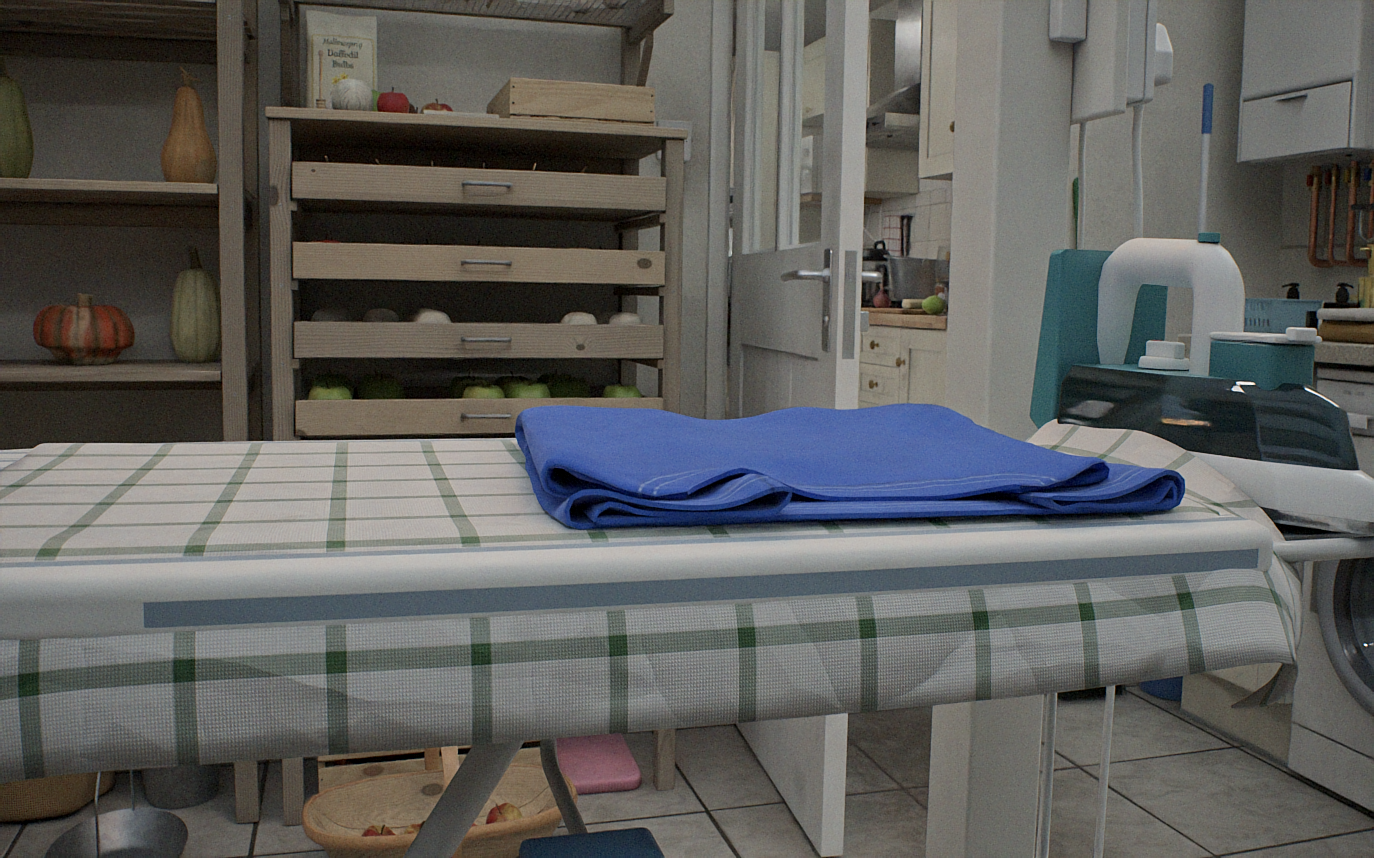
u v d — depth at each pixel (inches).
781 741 96.64
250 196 91.55
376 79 96.63
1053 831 91.77
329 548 16.62
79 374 83.63
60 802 88.47
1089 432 28.62
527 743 103.69
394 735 15.76
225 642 15.17
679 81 110.50
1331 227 120.93
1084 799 97.85
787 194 96.17
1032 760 38.14
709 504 18.27
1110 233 125.46
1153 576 19.28
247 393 87.66
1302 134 114.02
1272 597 19.67
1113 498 20.55
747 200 108.66
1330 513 23.08
